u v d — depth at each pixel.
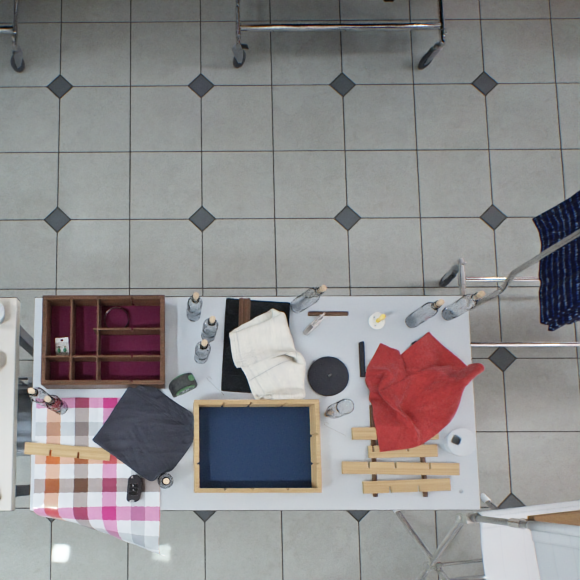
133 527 0.875
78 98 1.866
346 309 0.911
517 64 1.868
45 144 1.850
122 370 0.897
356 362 0.902
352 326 0.908
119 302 0.890
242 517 1.720
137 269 1.804
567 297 1.227
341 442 0.888
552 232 1.281
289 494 0.880
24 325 1.787
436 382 0.843
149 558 1.709
